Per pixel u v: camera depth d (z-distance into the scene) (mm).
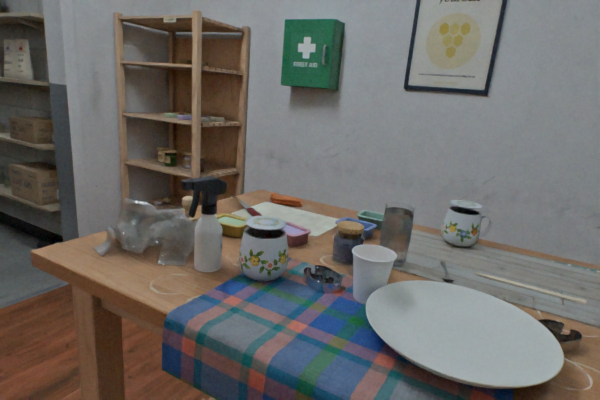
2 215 3359
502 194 1892
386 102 2076
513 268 945
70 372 1754
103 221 2548
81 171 2343
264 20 2331
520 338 620
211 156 2718
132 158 2637
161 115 2492
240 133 2522
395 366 558
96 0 2218
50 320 2111
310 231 990
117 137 2508
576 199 1750
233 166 2641
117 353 927
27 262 2729
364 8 2035
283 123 2409
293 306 692
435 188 2042
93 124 2354
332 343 597
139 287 713
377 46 2041
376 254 755
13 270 2603
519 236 1893
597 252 1751
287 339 598
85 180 2376
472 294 717
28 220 3169
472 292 718
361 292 715
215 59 2536
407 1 1927
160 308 653
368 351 586
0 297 2283
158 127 2768
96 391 905
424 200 2082
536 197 1825
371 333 632
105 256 825
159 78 2690
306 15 2197
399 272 874
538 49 1708
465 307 703
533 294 816
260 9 2329
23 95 2843
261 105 2461
